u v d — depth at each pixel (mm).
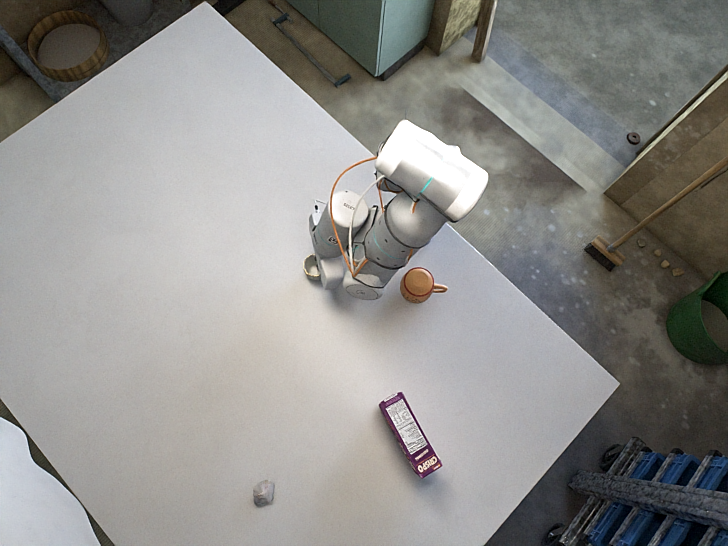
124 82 1735
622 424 2198
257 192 1638
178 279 1545
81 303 1512
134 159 1654
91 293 1522
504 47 2745
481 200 2476
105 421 1420
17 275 1528
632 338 2310
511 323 1549
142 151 1663
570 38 2780
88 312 1505
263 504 1376
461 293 1569
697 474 1523
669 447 2179
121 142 1669
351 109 2592
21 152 1644
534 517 2077
